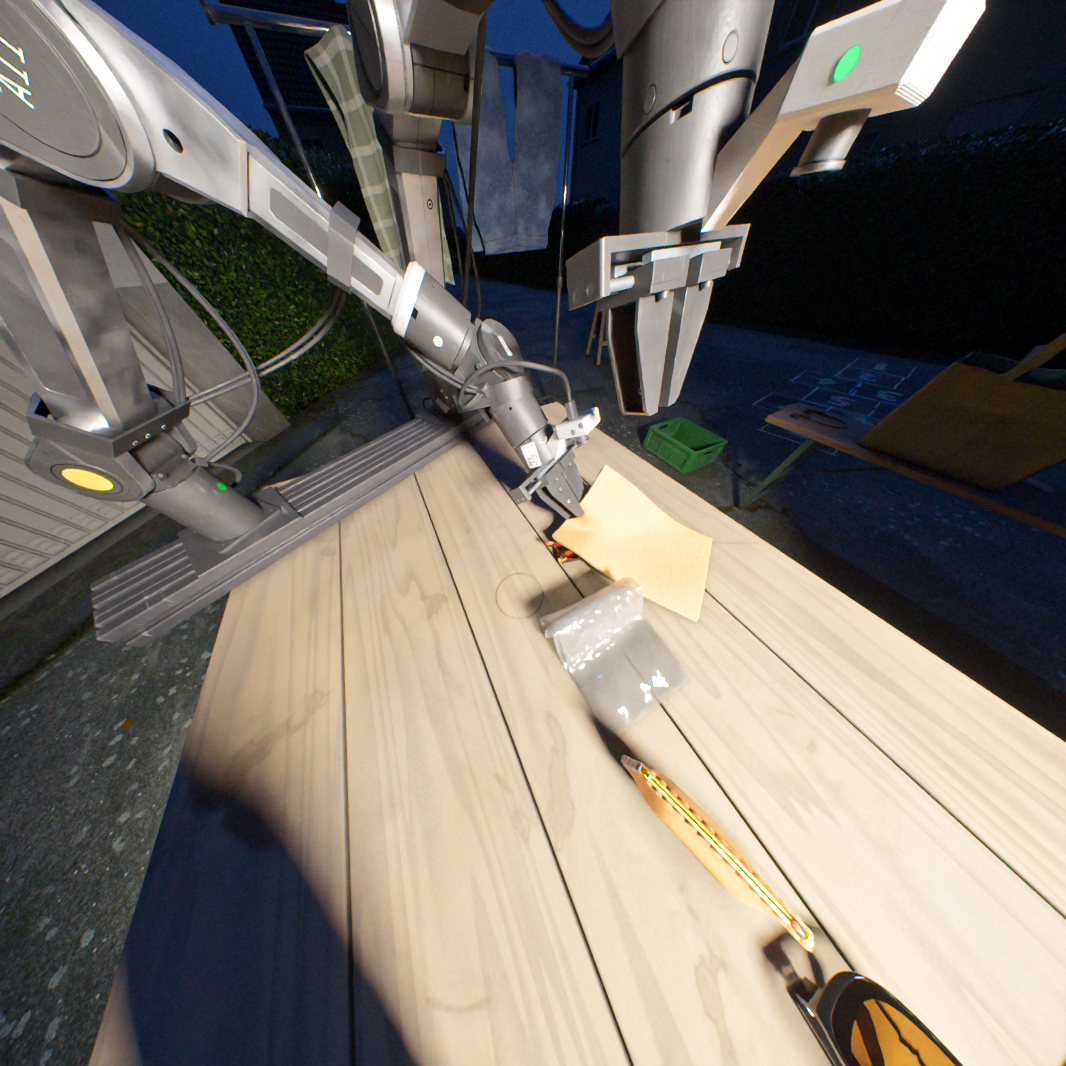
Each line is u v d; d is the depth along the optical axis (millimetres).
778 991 144
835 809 188
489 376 250
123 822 695
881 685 236
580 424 231
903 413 817
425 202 289
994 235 2278
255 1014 147
